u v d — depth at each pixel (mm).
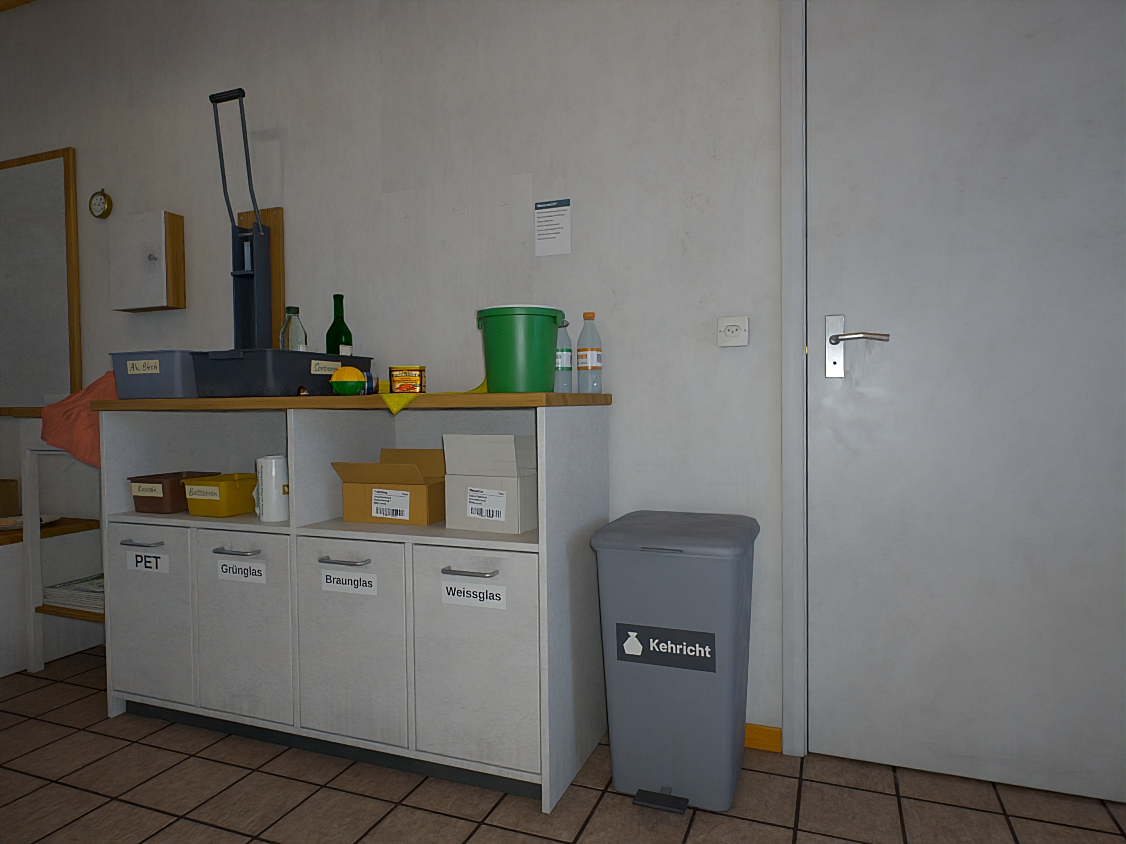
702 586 1468
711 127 1775
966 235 1578
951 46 1578
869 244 1651
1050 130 1515
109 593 1980
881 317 1646
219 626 1828
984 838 1398
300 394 1806
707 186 1782
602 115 1878
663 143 1820
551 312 1588
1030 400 1542
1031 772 1562
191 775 1672
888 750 1667
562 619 1569
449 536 1588
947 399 1601
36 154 2673
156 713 1978
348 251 2190
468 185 2031
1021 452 1551
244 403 1749
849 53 1655
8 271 2751
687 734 1503
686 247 1806
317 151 2223
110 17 2542
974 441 1584
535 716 1503
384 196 2136
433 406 1551
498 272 2004
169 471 2159
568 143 1915
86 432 2171
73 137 2631
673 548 1473
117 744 1830
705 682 1481
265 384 1756
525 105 1958
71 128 2633
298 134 2248
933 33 1591
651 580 1507
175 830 1456
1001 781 1584
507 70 1975
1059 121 1509
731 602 1453
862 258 1658
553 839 1413
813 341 1702
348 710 1684
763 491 1753
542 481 1482
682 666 1496
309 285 2249
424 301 2095
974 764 1602
